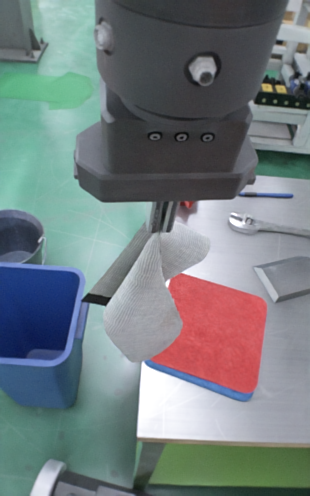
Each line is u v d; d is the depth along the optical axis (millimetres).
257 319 637
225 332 615
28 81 2718
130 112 193
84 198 1973
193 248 341
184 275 684
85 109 2540
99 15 156
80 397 1315
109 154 209
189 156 215
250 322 632
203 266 707
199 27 136
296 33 1734
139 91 164
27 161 2128
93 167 222
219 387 558
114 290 394
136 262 337
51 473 1001
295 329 636
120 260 353
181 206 811
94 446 1217
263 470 1016
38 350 1406
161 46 144
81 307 1017
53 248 1736
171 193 237
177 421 524
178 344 594
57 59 3000
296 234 777
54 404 1233
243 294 668
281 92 1871
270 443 524
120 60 159
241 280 694
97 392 1331
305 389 569
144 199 239
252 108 2071
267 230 779
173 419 525
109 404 1309
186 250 337
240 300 659
